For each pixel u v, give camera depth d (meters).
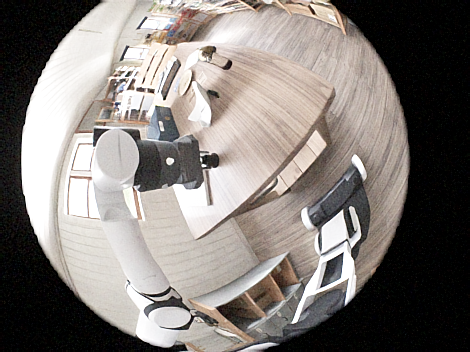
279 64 0.213
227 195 0.341
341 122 0.601
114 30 0.792
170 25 1.881
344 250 0.119
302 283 0.588
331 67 0.519
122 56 2.133
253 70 0.272
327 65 0.548
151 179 0.191
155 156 0.196
